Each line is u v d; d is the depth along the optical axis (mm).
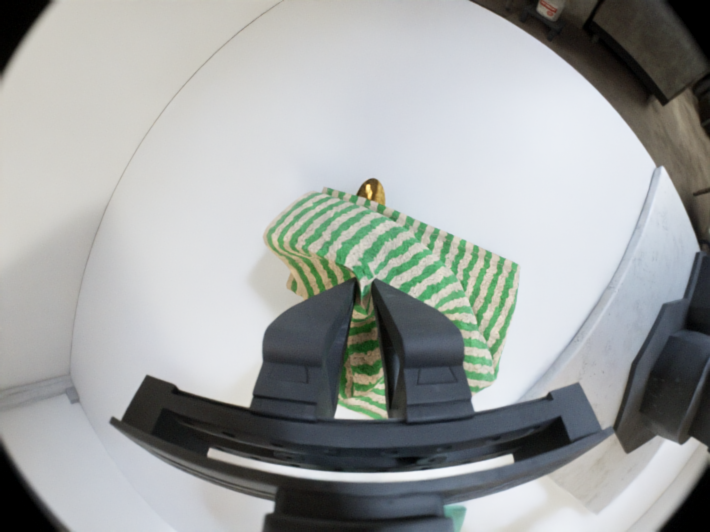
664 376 100
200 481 234
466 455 63
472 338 163
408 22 206
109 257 271
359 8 217
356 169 209
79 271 281
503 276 174
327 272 189
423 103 202
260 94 230
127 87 181
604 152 167
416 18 205
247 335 221
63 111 113
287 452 57
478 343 165
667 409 79
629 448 117
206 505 234
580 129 173
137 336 253
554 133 179
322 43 222
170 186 247
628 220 161
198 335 231
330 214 163
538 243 182
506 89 188
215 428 52
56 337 262
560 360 167
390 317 89
